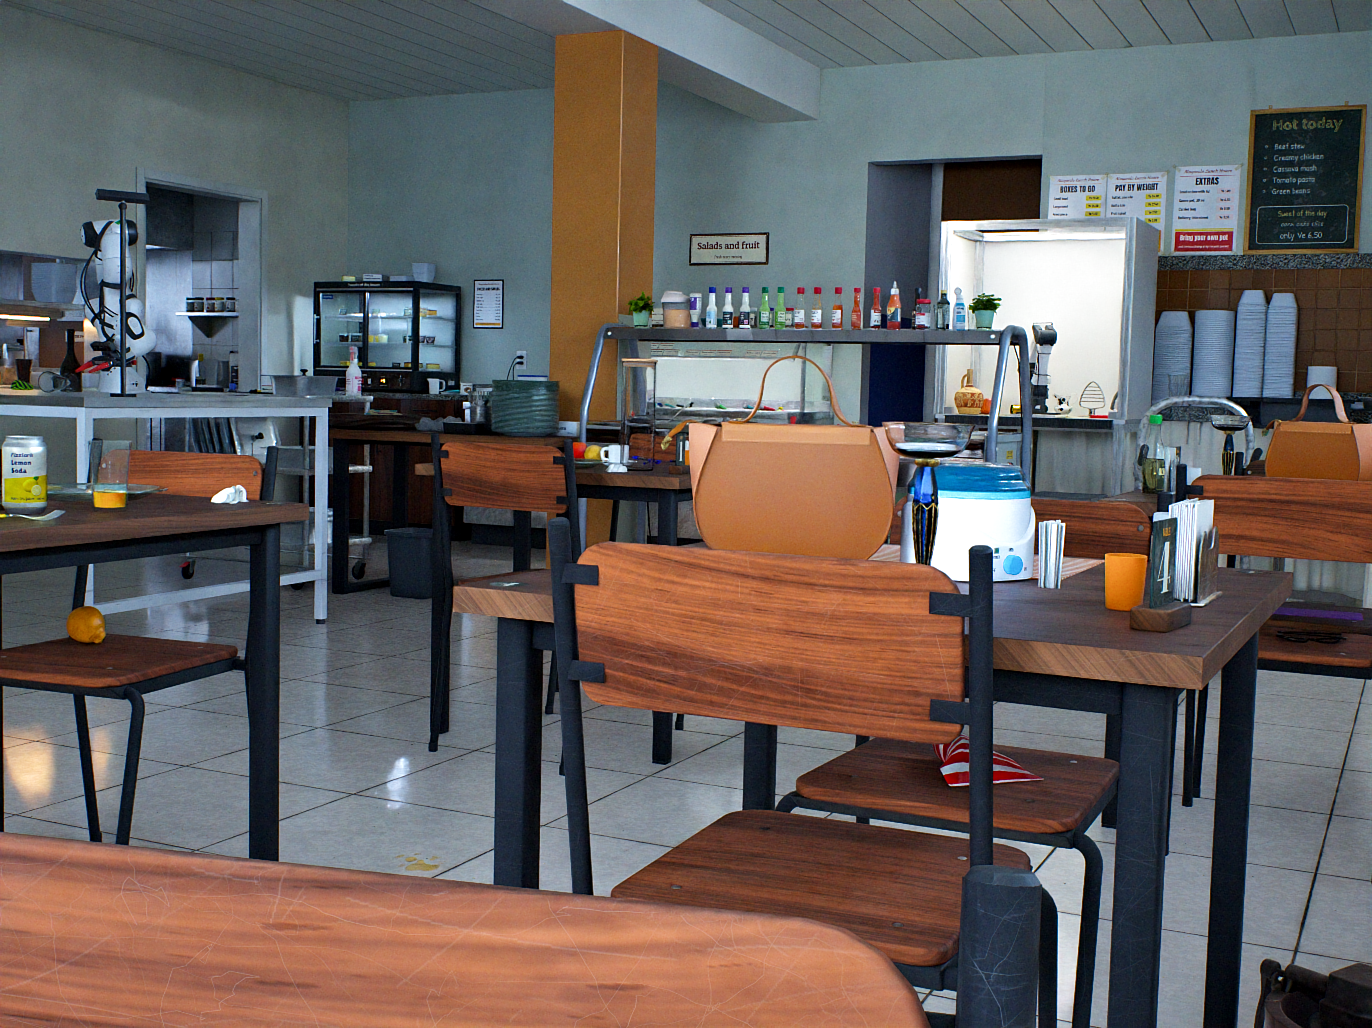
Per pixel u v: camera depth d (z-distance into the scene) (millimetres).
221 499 2782
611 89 6929
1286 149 7984
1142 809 1441
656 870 1686
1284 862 3323
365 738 4257
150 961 490
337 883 478
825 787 2058
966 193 9938
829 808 2085
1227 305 8157
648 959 453
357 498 9833
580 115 7004
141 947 491
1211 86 8131
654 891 1616
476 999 464
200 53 9061
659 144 9523
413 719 4511
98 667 2770
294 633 5980
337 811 3530
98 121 8578
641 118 7086
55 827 3350
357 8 7867
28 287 9371
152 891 492
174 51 9023
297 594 7064
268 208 9854
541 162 9889
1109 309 7704
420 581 6988
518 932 463
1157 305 8309
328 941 476
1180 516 1712
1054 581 1840
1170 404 5641
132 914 493
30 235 8209
